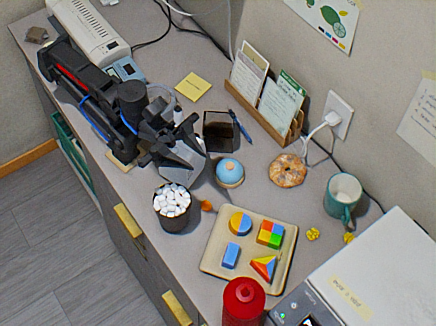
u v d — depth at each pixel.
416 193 1.200
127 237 1.620
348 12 1.145
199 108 1.569
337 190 1.361
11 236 2.102
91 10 1.767
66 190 2.239
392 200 1.291
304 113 1.474
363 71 1.186
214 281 1.227
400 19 1.026
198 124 1.532
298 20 1.315
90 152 1.479
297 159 1.411
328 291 1.024
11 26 1.823
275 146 1.473
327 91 1.336
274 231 1.270
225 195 1.378
